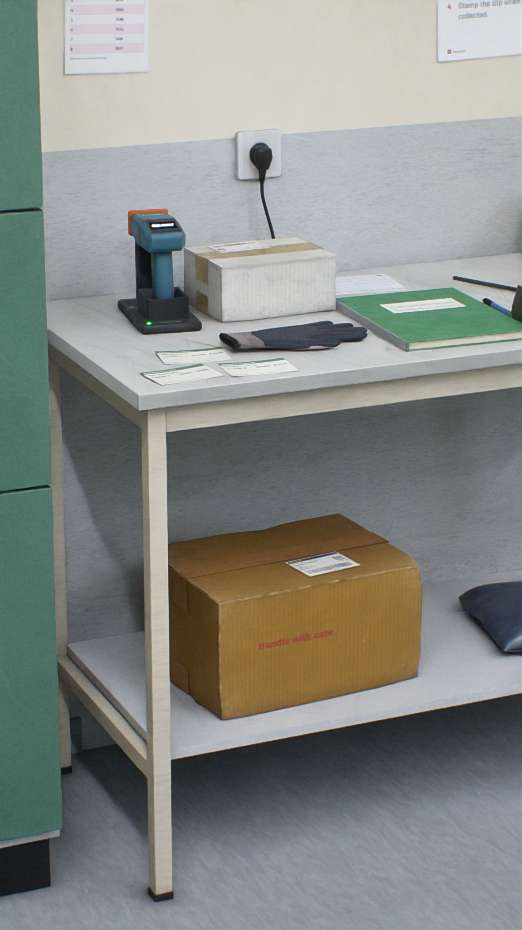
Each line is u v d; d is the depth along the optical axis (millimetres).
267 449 3994
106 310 3661
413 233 3988
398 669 3681
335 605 3583
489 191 4027
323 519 3845
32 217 3155
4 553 3288
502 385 3482
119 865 3605
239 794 3848
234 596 3501
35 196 3148
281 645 3555
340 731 4092
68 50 3626
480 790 3862
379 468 4101
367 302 3647
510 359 3432
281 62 3788
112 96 3682
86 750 4015
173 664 3675
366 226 3945
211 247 3677
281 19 3765
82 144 3685
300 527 3806
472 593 3973
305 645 3578
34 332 3207
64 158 3679
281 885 3543
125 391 3242
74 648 3834
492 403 4161
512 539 4269
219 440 3949
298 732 3538
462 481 4184
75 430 3829
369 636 3633
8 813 3417
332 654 3608
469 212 4023
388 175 3934
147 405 3202
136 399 3202
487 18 3921
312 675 3601
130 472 3895
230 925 3423
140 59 3681
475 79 3950
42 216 3161
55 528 3778
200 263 3625
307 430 4016
